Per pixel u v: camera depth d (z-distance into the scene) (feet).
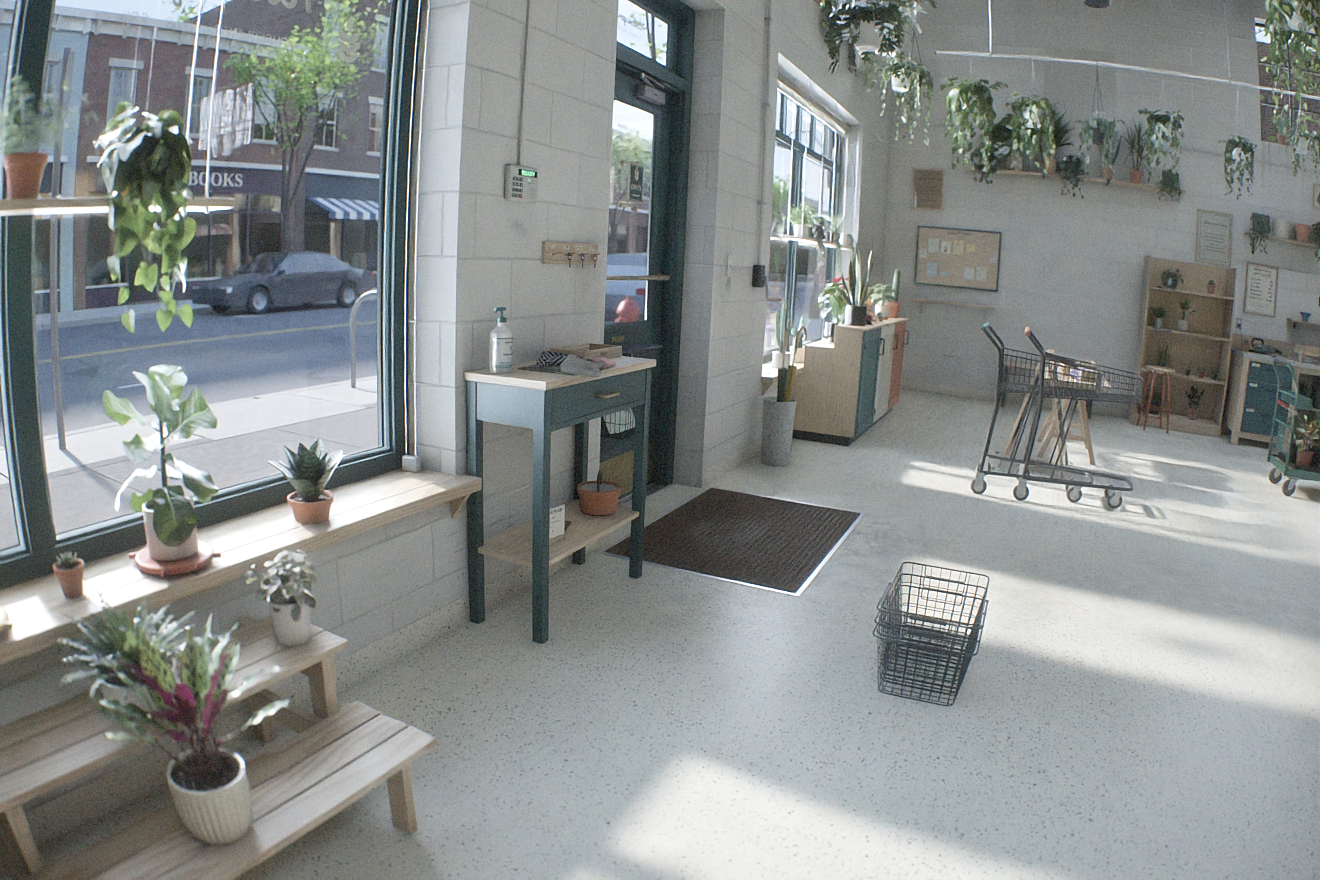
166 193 4.748
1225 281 22.256
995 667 8.038
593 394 8.682
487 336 8.513
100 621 4.363
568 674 7.790
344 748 5.130
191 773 3.824
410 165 7.931
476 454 8.365
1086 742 6.463
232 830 3.910
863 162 23.471
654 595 9.824
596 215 10.147
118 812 4.768
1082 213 24.325
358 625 7.257
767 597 9.882
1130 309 24.108
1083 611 9.420
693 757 6.471
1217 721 6.494
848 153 23.378
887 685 7.719
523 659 8.038
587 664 8.017
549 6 8.506
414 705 6.993
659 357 14.233
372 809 5.454
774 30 15.187
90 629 4.103
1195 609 9.280
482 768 6.140
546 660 8.049
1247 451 20.237
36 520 4.777
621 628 8.879
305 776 4.747
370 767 4.954
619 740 6.685
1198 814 5.130
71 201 4.178
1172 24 21.313
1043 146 24.510
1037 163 19.806
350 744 5.188
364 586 7.285
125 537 5.542
